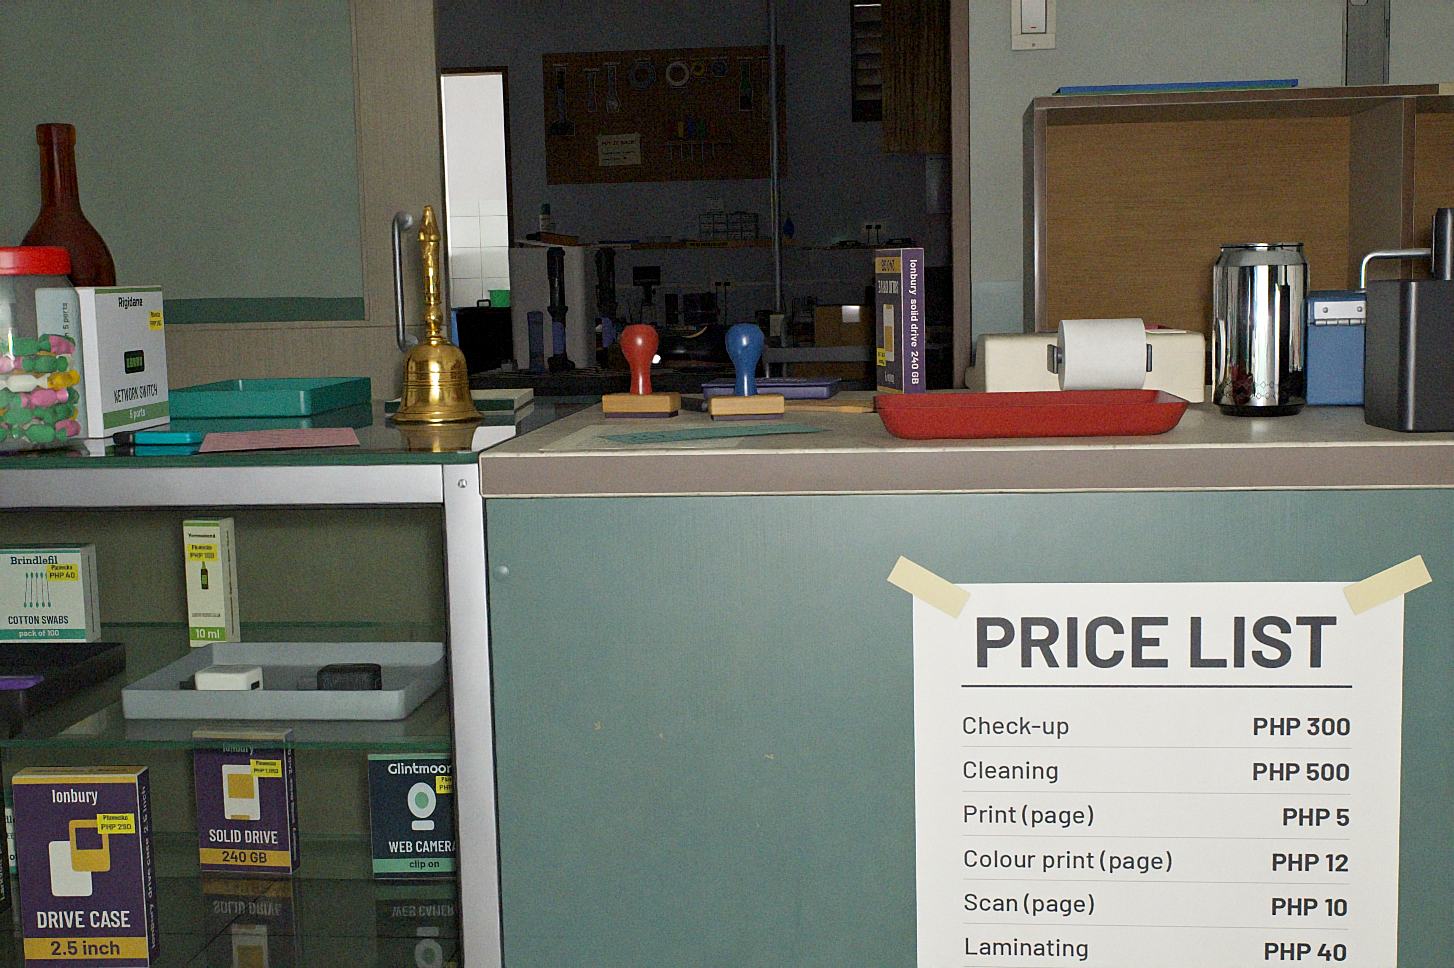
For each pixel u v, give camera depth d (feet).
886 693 3.836
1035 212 8.476
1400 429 3.771
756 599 3.842
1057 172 9.479
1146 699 3.774
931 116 28.993
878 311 5.301
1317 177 9.340
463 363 4.706
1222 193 9.401
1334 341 4.387
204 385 5.290
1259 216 9.395
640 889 3.947
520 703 3.926
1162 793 3.794
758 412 4.465
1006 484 3.717
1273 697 3.745
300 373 9.929
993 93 9.504
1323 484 3.648
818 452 3.752
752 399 4.459
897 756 3.850
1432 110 9.063
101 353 4.395
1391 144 8.454
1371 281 3.897
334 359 9.899
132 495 3.965
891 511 3.789
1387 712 3.723
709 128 29.522
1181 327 9.504
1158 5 9.362
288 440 4.186
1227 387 4.227
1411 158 8.266
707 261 29.850
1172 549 3.735
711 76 29.419
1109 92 8.529
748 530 3.826
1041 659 3.788
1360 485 3.640
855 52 29.285
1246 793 3.775
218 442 4.195
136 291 4.613
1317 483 3.649
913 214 29.397
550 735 3.927
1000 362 4.537
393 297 9.822
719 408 4.454
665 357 16.949
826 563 3.817
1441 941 3.771
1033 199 8.516
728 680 3.870
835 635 3.833
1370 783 3.745
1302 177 9.348
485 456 3.830
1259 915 3.802
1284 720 3.748
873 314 16.366
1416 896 3.766
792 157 29.498
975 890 3.862
